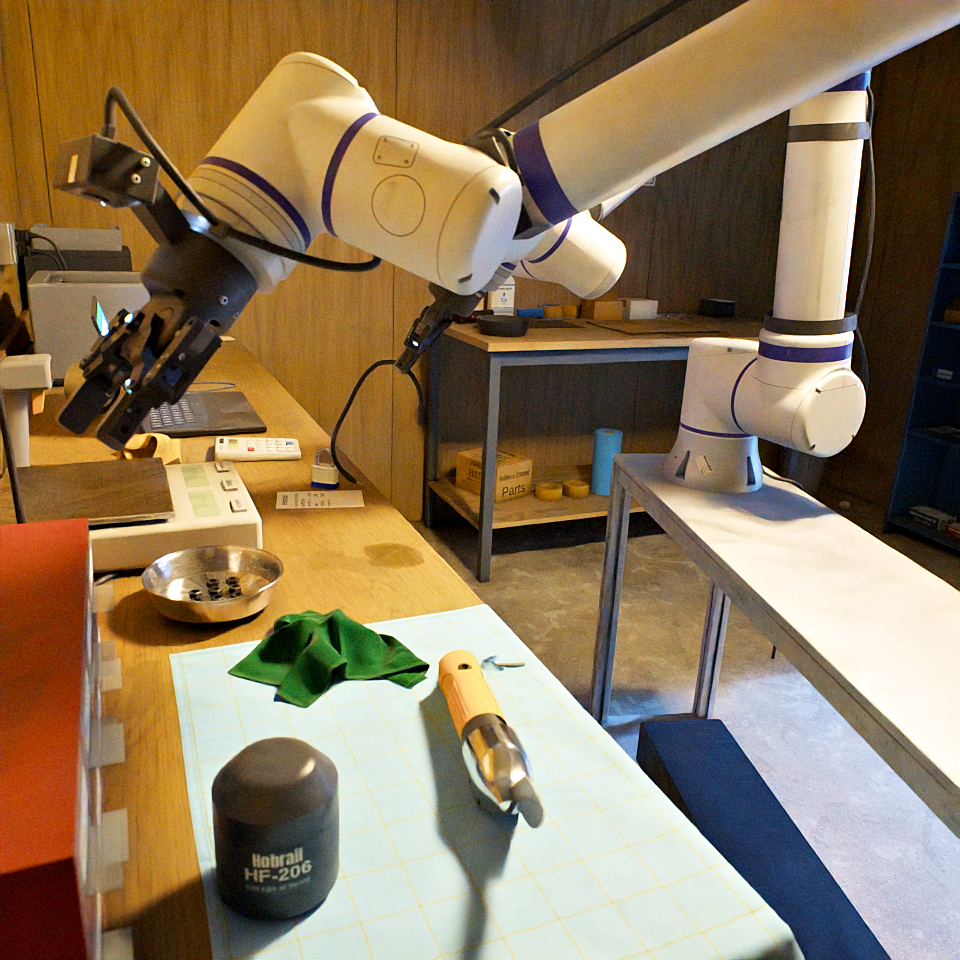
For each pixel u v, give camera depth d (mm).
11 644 536
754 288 4079
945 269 3509
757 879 1473
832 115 1311
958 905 1762
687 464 1712
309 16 2961
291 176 624
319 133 620
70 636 549
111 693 762
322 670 776
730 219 3905
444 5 3126
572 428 3914
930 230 3841
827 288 1404
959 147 3678
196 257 605
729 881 572
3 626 557
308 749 541
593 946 520
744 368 1567
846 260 1402
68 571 642
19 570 640
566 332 3176
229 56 2902
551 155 692
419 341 1194
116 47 2766
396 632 891
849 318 1432
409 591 989
